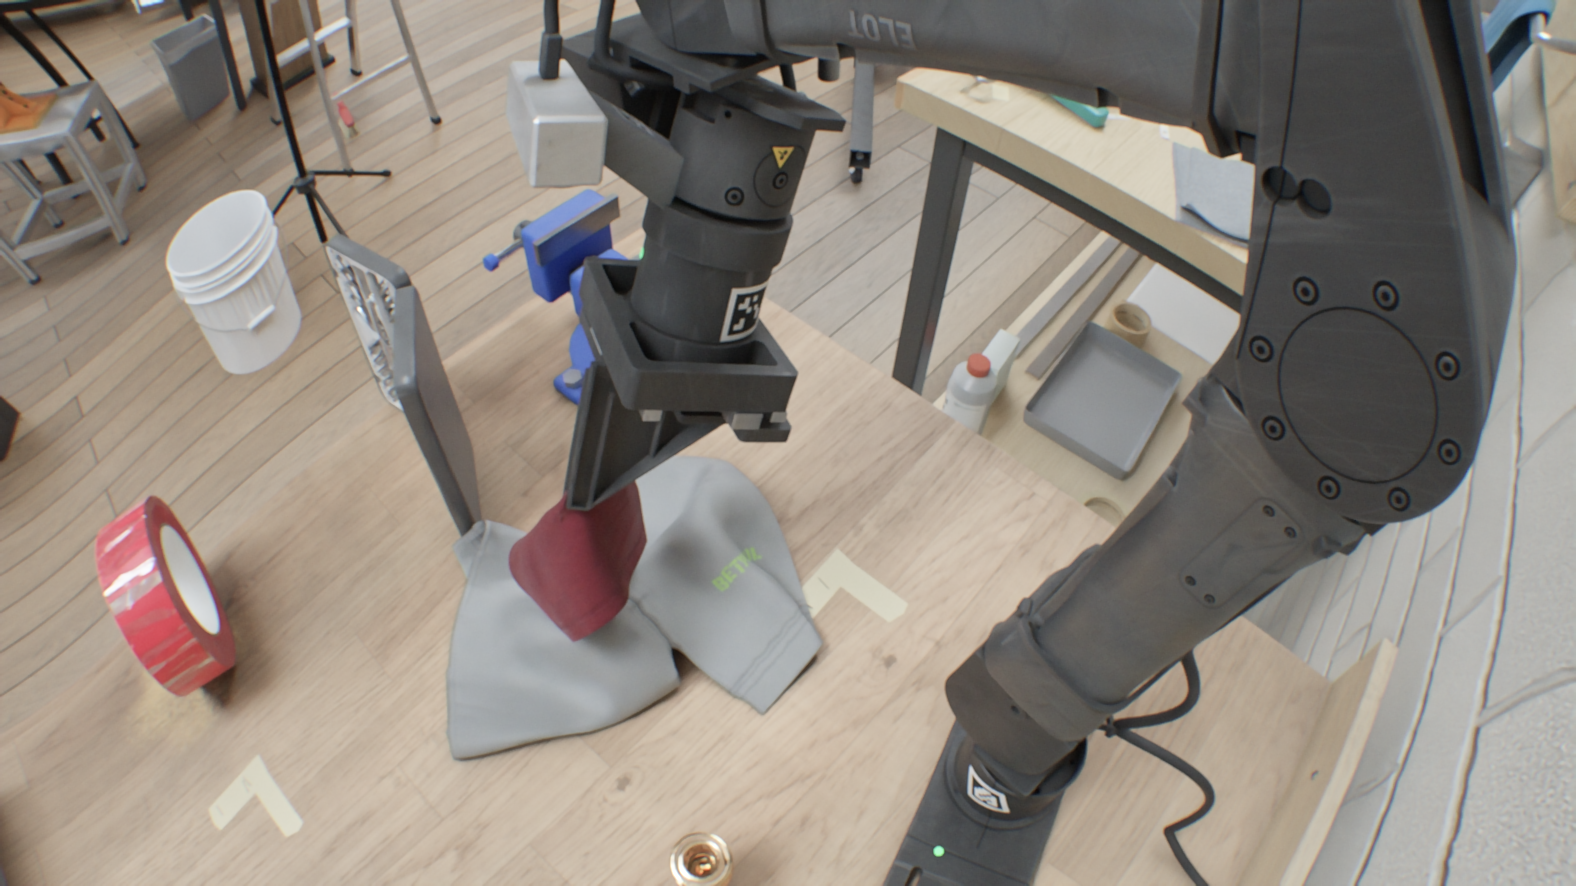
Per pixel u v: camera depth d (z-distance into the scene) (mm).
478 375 630
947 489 587
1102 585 267
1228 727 480
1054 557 556
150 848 375
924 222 1074
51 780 391
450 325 1906
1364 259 128
